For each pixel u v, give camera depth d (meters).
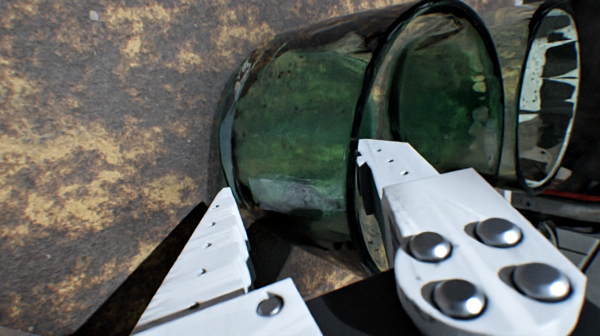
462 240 0.055
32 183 0.097
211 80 0.126
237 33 0.130
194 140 0.125
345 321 0.056
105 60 0.104
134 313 0.120
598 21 0.371
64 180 0.102
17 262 0.097
